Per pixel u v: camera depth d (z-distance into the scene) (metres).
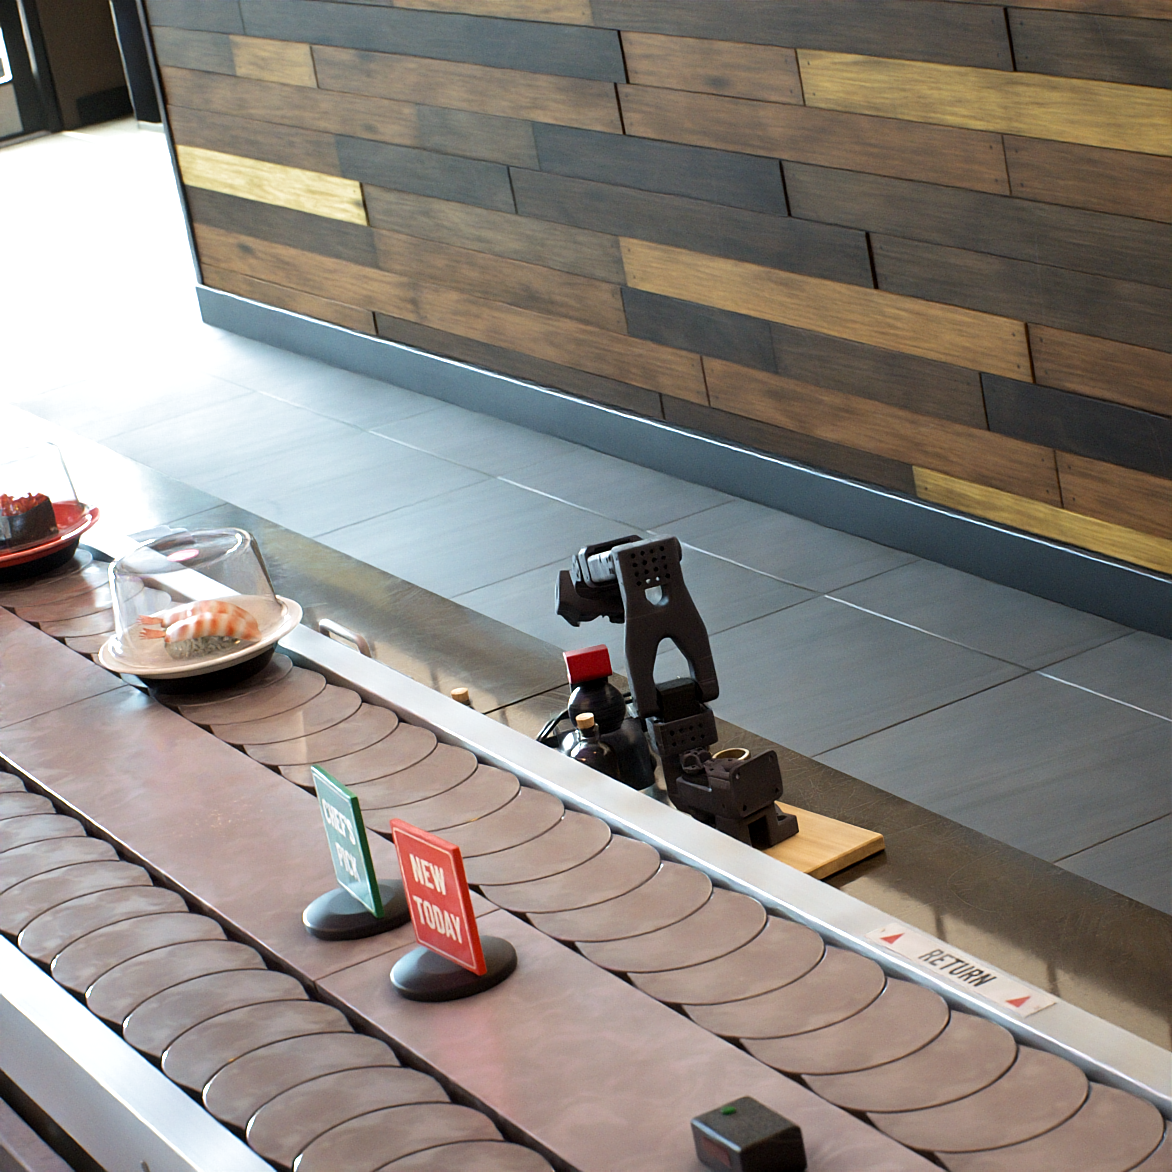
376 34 7.098
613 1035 1.775
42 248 9.882
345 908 1.973
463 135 6.880
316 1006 1.884
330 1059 1.816
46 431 4.647
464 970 1.862
